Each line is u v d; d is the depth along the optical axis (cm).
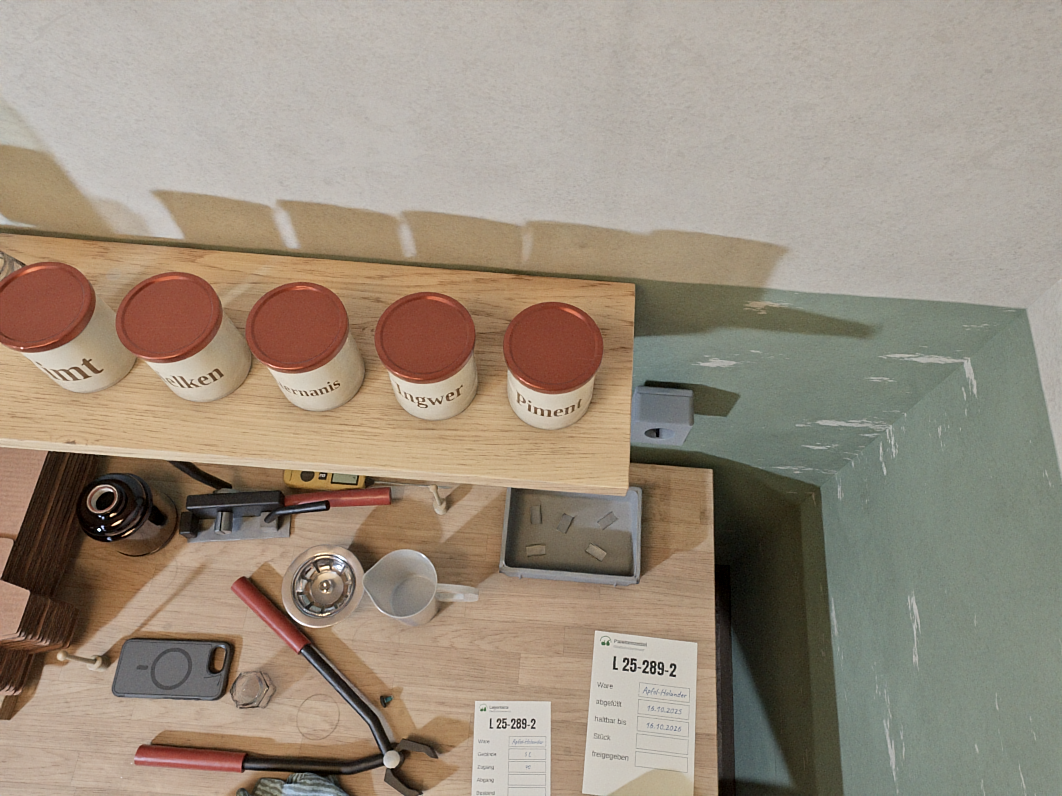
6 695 106.1
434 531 119.2
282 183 71.2
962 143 60.6
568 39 54.4
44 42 58.5
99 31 57.1
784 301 82.8
